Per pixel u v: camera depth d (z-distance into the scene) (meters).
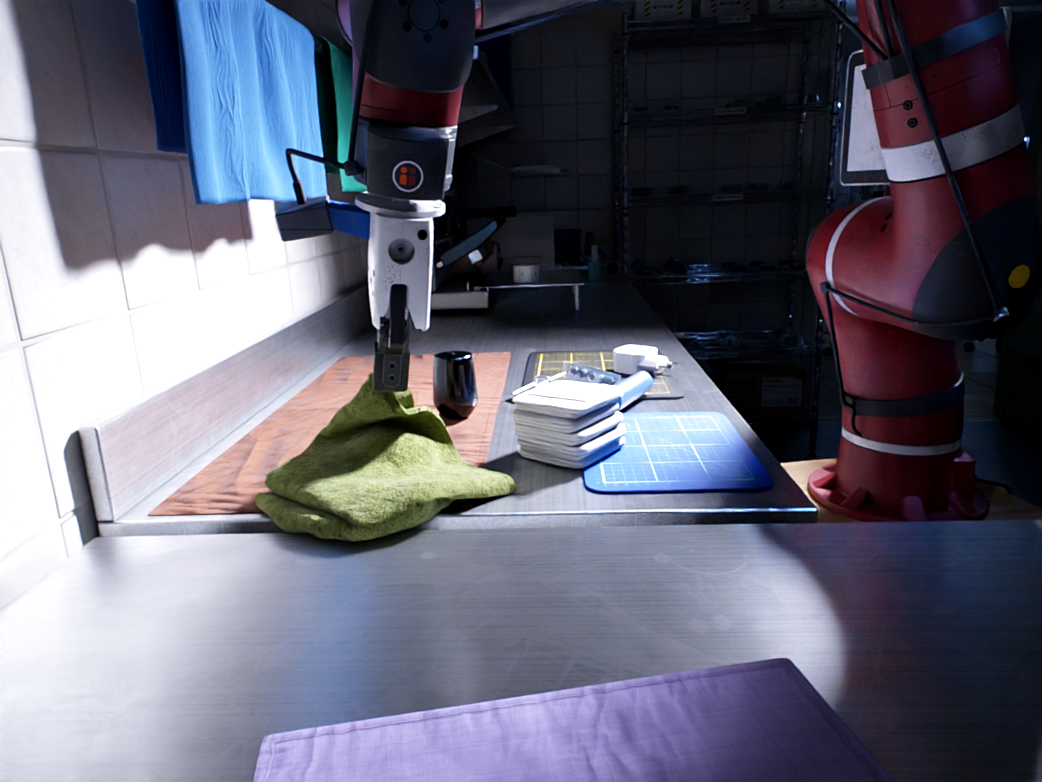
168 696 0.433
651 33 3.077
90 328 0.680
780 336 3.340
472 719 0.402
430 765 0.371
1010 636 0.458
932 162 0.638
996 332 0.698
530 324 1.562
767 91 3.278
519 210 3.445
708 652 0.452
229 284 0.973
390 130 0.545
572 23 3.237
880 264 0.742
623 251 3.047
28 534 0.594
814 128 3.302
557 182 3.407
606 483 0.705
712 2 2.856
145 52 0.672
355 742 0.389
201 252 0.895
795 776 0.356
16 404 0.585
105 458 0.659
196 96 0.681
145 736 0.402
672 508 0.653
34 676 0.457
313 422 0.940
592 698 0.414
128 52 0.755
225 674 0.450
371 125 0.550
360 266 1.624
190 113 0.677
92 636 0.496
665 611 0.497
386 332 0.647
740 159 3.353
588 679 0.432
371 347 1.391
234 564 0.584
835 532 0.598
